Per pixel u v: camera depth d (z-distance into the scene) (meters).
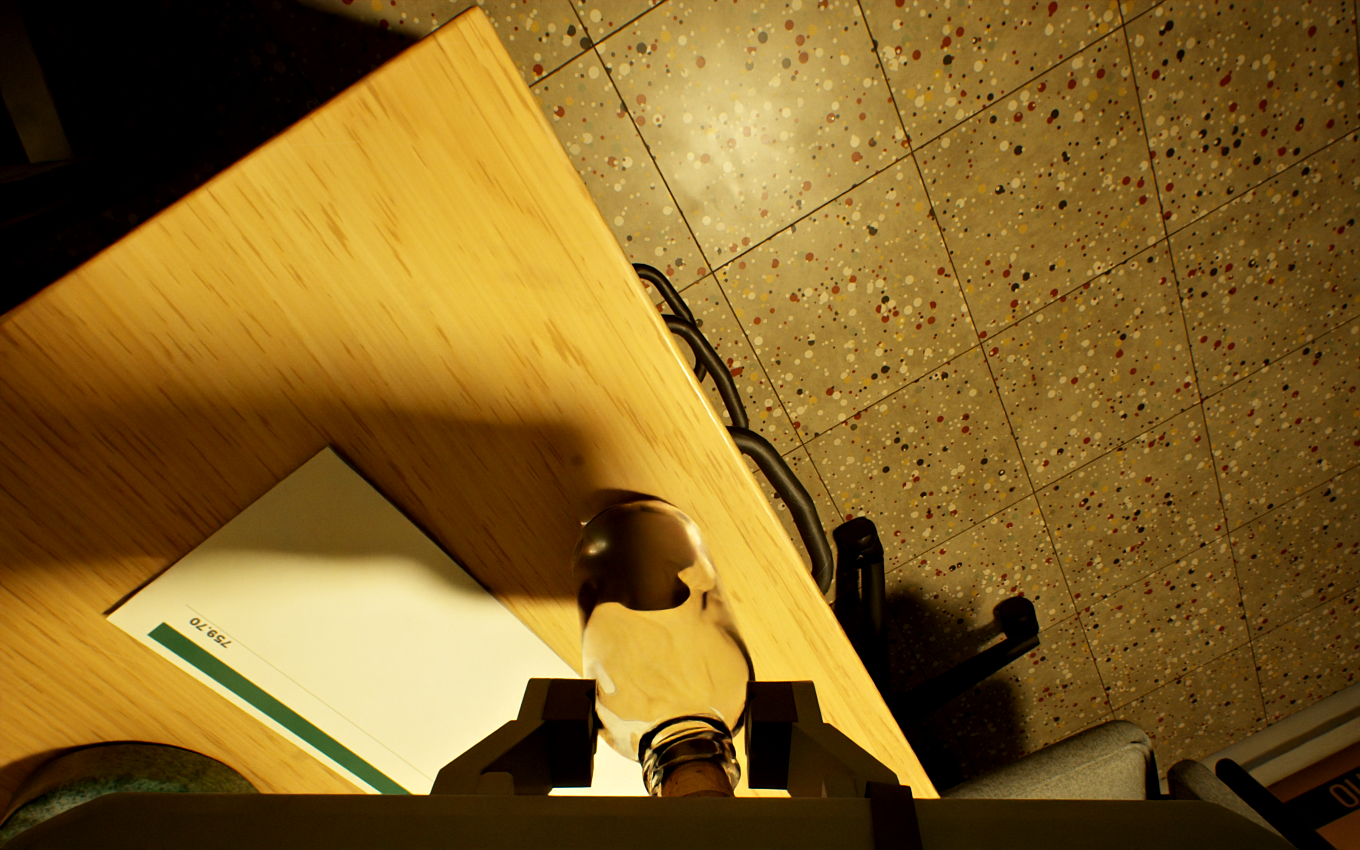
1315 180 1.031
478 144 0.191
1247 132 0.986
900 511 1.163
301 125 0.183
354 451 0.221
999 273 1.018
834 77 0.878
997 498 1.182
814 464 1.103
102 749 0.249
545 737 0.172
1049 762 0.799
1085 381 1.114
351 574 0.237
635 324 0.218
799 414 1.063
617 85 0.846
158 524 0.221
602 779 0.293
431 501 0.232
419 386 0.216
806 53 0.862
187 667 0.242
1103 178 0.983
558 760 0.176
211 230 0.190
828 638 0.282
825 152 0.913
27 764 0.250
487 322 0.211
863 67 0.878
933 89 0.901
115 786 0.240
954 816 0.137
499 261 0.204
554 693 0.180
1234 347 1.129
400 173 0.191
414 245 0.199
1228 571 1.332
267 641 0.243
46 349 0.196
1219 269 1.068
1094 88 0.931
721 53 0.849
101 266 0.190
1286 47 0.946
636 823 0.134
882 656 1.149
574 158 0.872
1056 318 1.061
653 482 0.241
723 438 0.238
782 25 0.846
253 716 0.254
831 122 0.899
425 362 0.213
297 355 0.207
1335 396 1.200
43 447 0.207
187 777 0.250
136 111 0.786
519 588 0.251
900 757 0.317
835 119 0.898
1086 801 0.142
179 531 0.223
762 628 0.275
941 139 0.928
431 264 0.202
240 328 0.201
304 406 0.213
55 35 0.748
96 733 0.249
